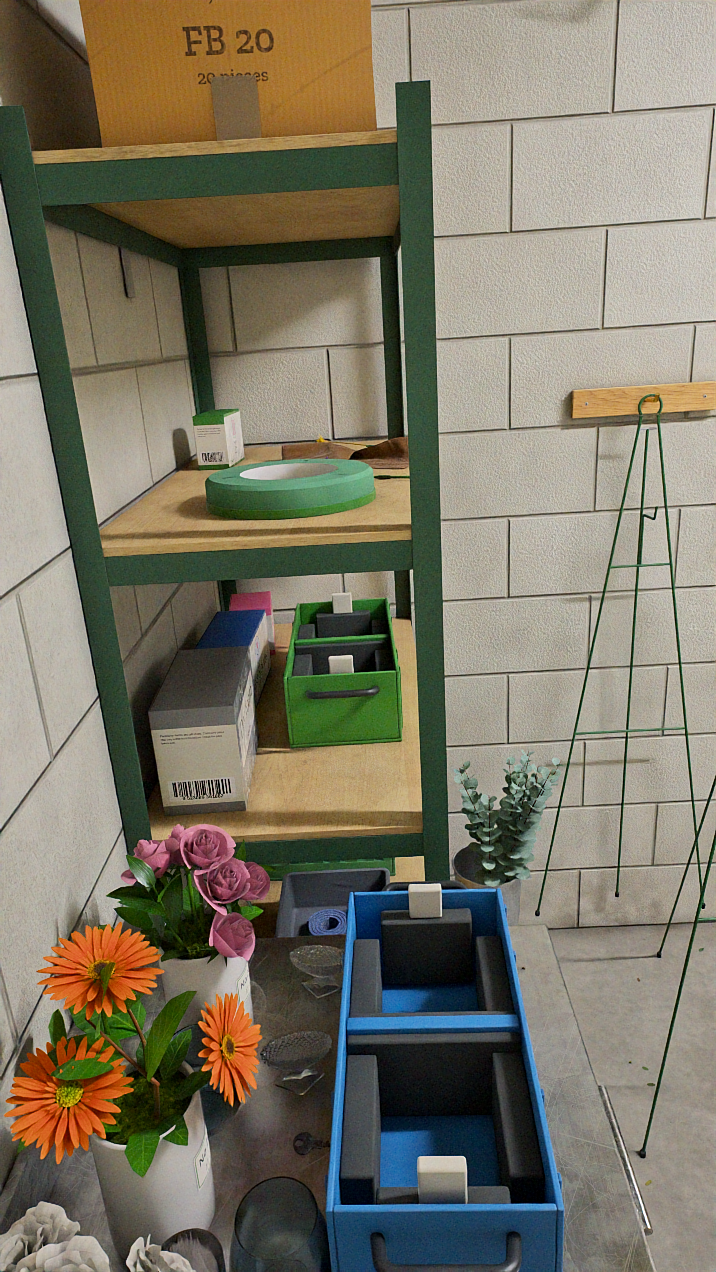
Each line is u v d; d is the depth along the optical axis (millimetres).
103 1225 802
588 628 2048
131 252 1363
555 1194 671
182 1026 953
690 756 2174
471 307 1790
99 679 1071
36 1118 662
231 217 1318
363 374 1836
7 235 883
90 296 1142
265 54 874
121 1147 710
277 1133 880
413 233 891
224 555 1016
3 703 809
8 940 794
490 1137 853
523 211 1726
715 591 2016
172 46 867
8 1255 529
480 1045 838
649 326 1805
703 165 1700
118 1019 791
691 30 1621
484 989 918
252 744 1337
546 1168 708
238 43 869
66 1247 501
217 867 899
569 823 2245
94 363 1141
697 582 2008
